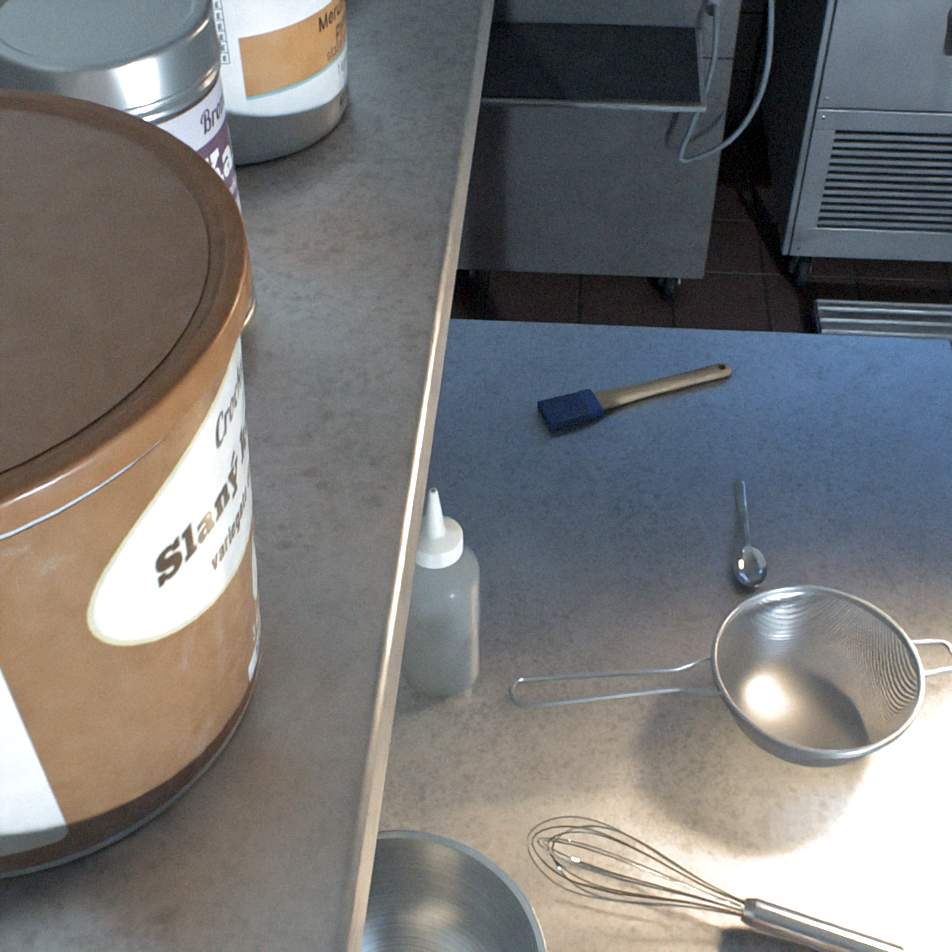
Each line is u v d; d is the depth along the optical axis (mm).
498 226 2729
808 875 1020
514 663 1159
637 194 2654
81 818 371
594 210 2686
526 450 1340
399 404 519
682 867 988
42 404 296
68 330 314
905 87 2543
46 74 442
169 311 319
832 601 1129
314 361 536
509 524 1271
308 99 627
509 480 1311
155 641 345
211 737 397
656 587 1217
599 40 2372
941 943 983
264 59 598
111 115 377
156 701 360
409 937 973
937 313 2858
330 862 385
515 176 2645
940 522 1271
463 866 942
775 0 3178
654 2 2379
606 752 1097
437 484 1308
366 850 399
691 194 2645
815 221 2761
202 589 355
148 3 473
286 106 620
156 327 315
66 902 377
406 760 1092
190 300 322
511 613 1197
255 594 409
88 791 364
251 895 378
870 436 1352
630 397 1381
